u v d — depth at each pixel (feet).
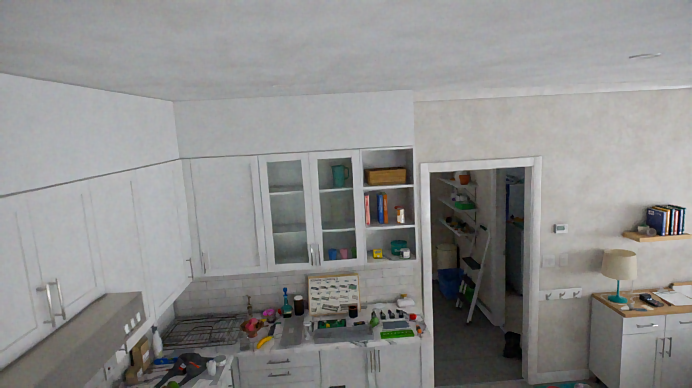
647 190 11.764
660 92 11.338
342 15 3.000
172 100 9.379
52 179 5.336
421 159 11.232
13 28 2.859
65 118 5.676
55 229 5.278
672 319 10.967
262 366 9.791
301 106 9.832
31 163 4.977
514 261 19.021
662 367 11.180
